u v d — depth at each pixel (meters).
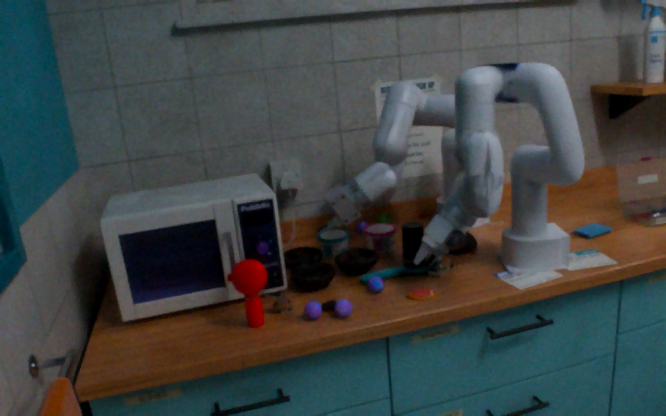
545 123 1.039
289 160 1.531
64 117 1.327
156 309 1.150
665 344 1.346
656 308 1.304
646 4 1.568
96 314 1.321
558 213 1.597
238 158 1.521
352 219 1.290
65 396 0.724
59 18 1.314
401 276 1.271
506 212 1.656
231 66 1.454
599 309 1.252
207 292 1.175
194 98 1.449
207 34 1.417
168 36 1.393
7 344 0.737
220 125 1.485
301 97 1.524
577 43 1.710
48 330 0.930
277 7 1.447
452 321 1.147
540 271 1.211
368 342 1.105
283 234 1.592
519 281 1.175
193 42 1.413
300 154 1.565
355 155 1.609
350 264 1.274
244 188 1.230
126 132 1.425
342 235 1.421
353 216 1.288
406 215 1.681
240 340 1.048
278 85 1.499
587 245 1.334
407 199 1.689
